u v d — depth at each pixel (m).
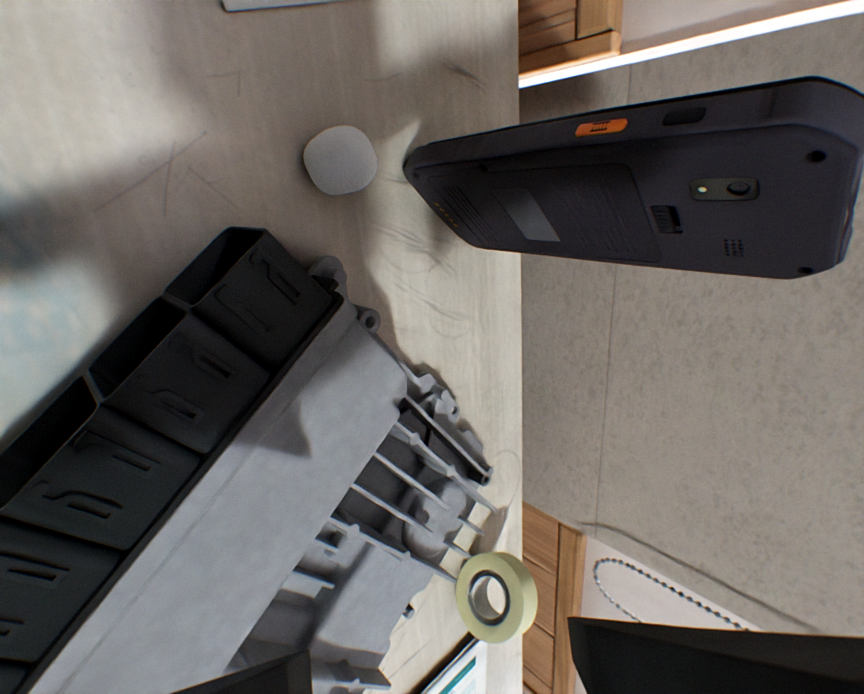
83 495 0.104
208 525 0.128
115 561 0.113
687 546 0.320
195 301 0.143
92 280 0.128
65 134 0.117
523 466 0.419
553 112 0.287
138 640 0.121
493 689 0.398
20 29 0.107
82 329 0.129
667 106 0.117
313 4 0.155
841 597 0.256
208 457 0.123
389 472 0.216
